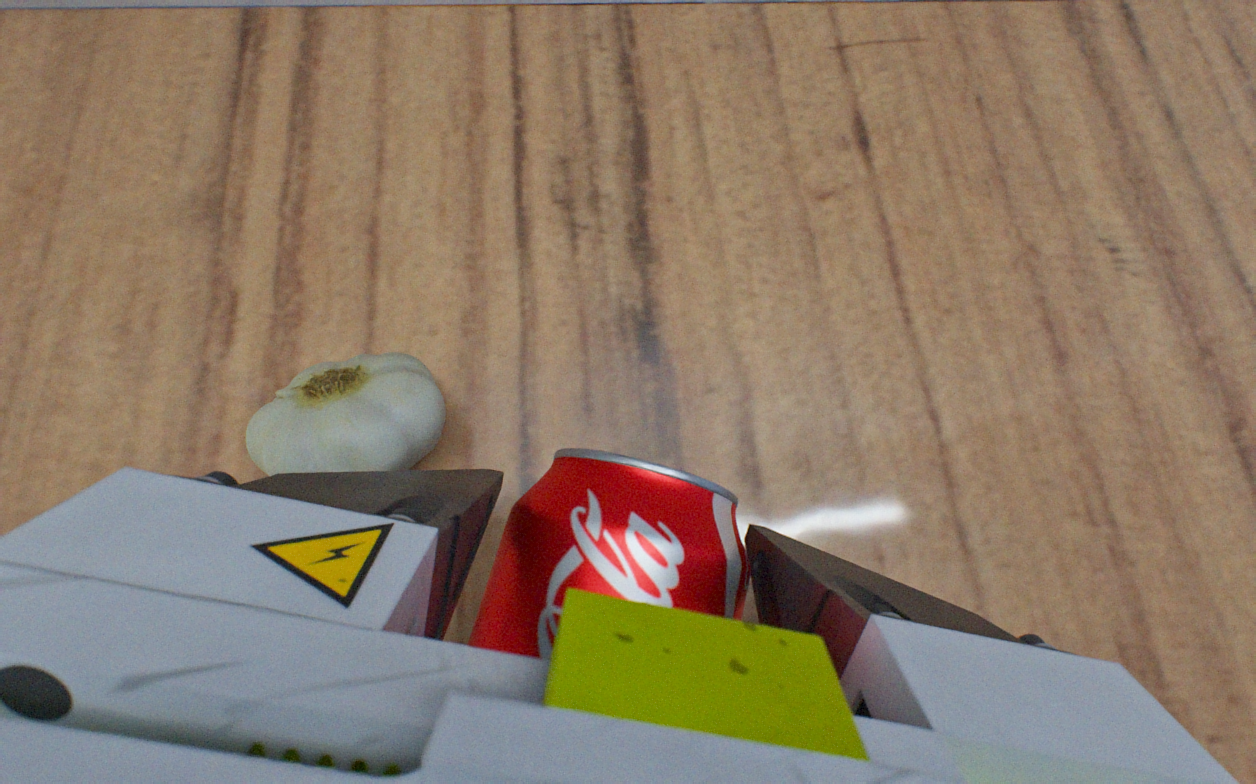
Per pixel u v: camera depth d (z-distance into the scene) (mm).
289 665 56
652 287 204
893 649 81
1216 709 175
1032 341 207
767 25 242
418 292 198
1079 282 215
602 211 211
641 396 192
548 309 199
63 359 184
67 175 202
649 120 224
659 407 191
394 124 216
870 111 232
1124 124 238
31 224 196
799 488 186
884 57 241
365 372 161
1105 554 186
